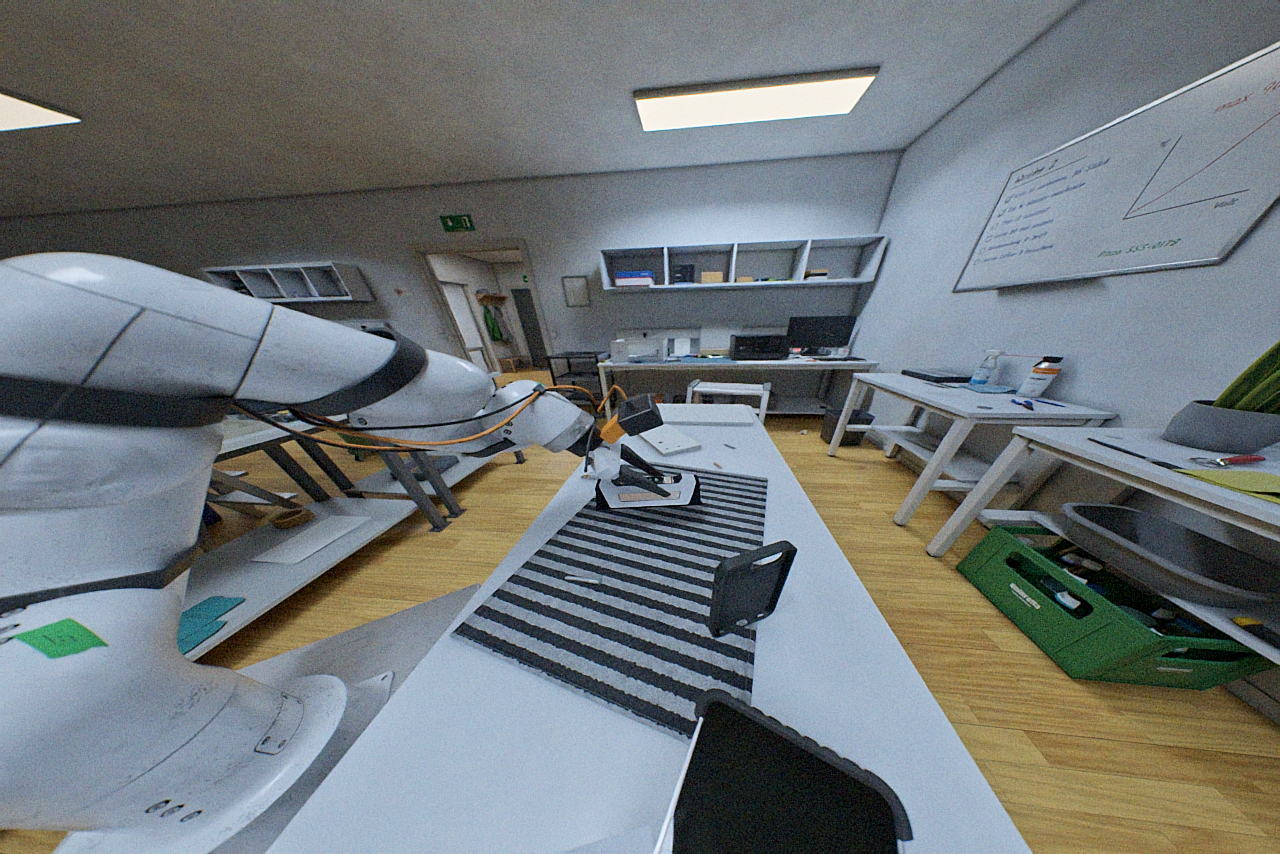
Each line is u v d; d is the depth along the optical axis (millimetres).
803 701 260
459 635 318
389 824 200
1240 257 764
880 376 1664
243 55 1244
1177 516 850
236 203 2639
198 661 874
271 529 1202
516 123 1701
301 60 1273
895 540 1288
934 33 1212
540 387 311
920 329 1846
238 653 893
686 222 2405
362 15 1095
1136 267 938
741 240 2209
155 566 224
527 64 1316
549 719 251
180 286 141
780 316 2743
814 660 291
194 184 2328
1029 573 977
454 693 271
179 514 230
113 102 1483
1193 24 849
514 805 207
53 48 1196
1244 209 757
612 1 1065
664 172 2241
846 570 393
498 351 5805
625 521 493
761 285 2441
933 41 1247
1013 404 1098
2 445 115
